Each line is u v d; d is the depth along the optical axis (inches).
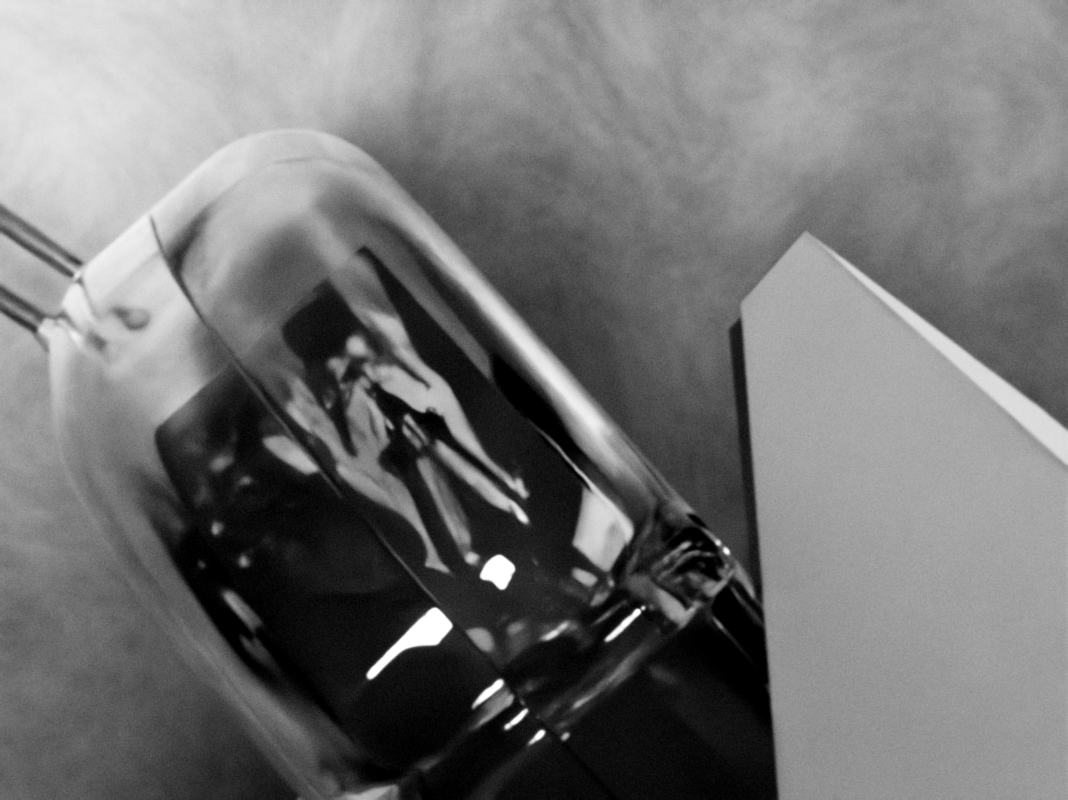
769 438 5.35
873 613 4.36
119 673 8.05
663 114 8.01
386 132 7.92
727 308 8.11
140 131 7.83
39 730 8.04
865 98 8.08
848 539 4.65
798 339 5.58
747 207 8.08
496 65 7.93
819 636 4.49
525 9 7.92
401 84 7.90
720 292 8.10
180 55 7.82
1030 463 4.20
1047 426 5.26
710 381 8.14
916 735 3.95
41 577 7.98
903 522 4.49
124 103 7.82
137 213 7.86
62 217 7.84
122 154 7.83
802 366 5.45
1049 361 8.26
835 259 5.70
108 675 8.04
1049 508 4.04
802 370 5.43
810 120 8.07
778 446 5.27
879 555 4.49
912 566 4.34
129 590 8.01
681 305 8.10
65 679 8.03
